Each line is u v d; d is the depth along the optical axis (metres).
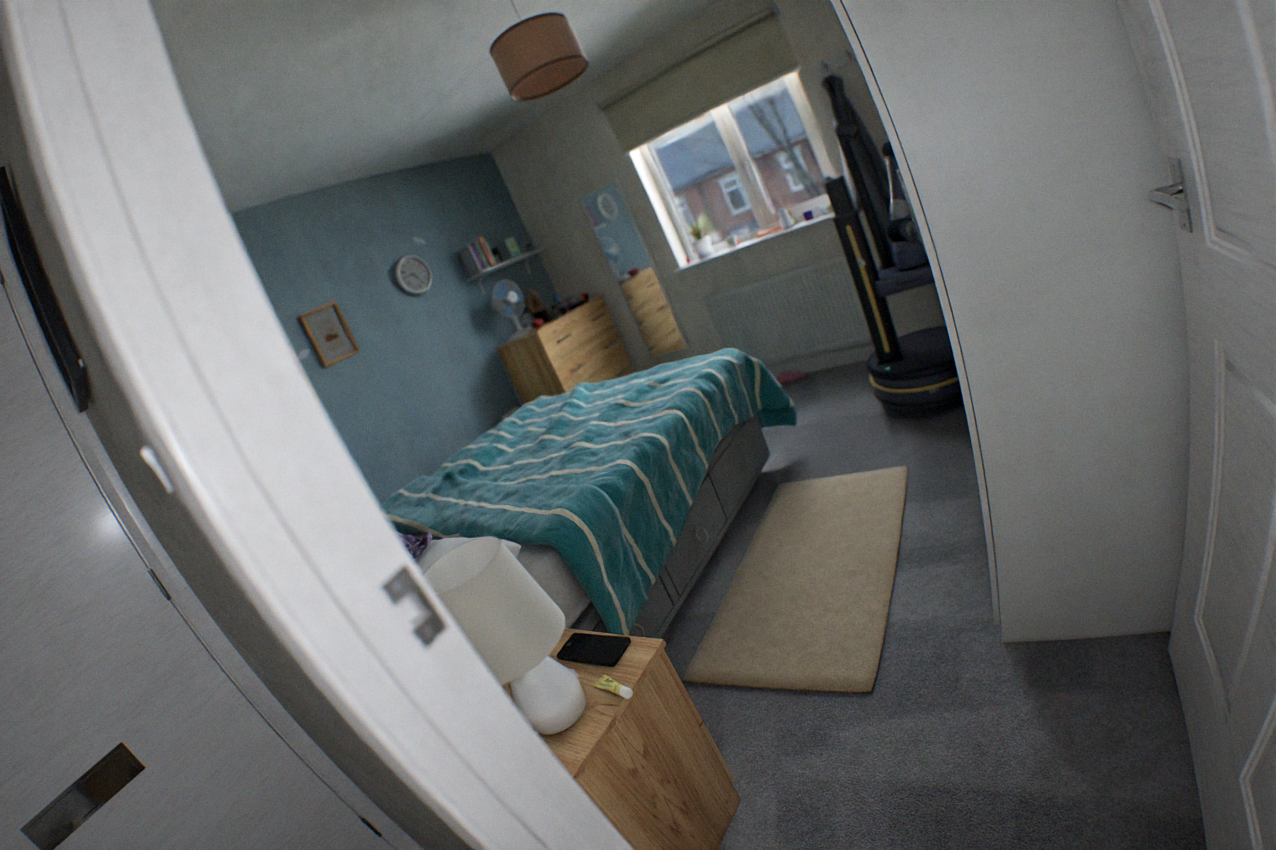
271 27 1.263
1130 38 0.496
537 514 1.569
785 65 2.656
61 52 0.239
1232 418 0.518
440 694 0.418
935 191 0.826
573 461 1.919
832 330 3.239
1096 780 0.731
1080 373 0.818
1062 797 0.747
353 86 1.918
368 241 3.067
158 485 0.500
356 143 2.513
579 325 3.786
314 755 1.069
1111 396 0.799
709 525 2.057
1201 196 0.474
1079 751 0.804
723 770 1.081
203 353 0.319
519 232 4.077
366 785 0.902
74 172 0.257
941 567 1.496
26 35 0.216
